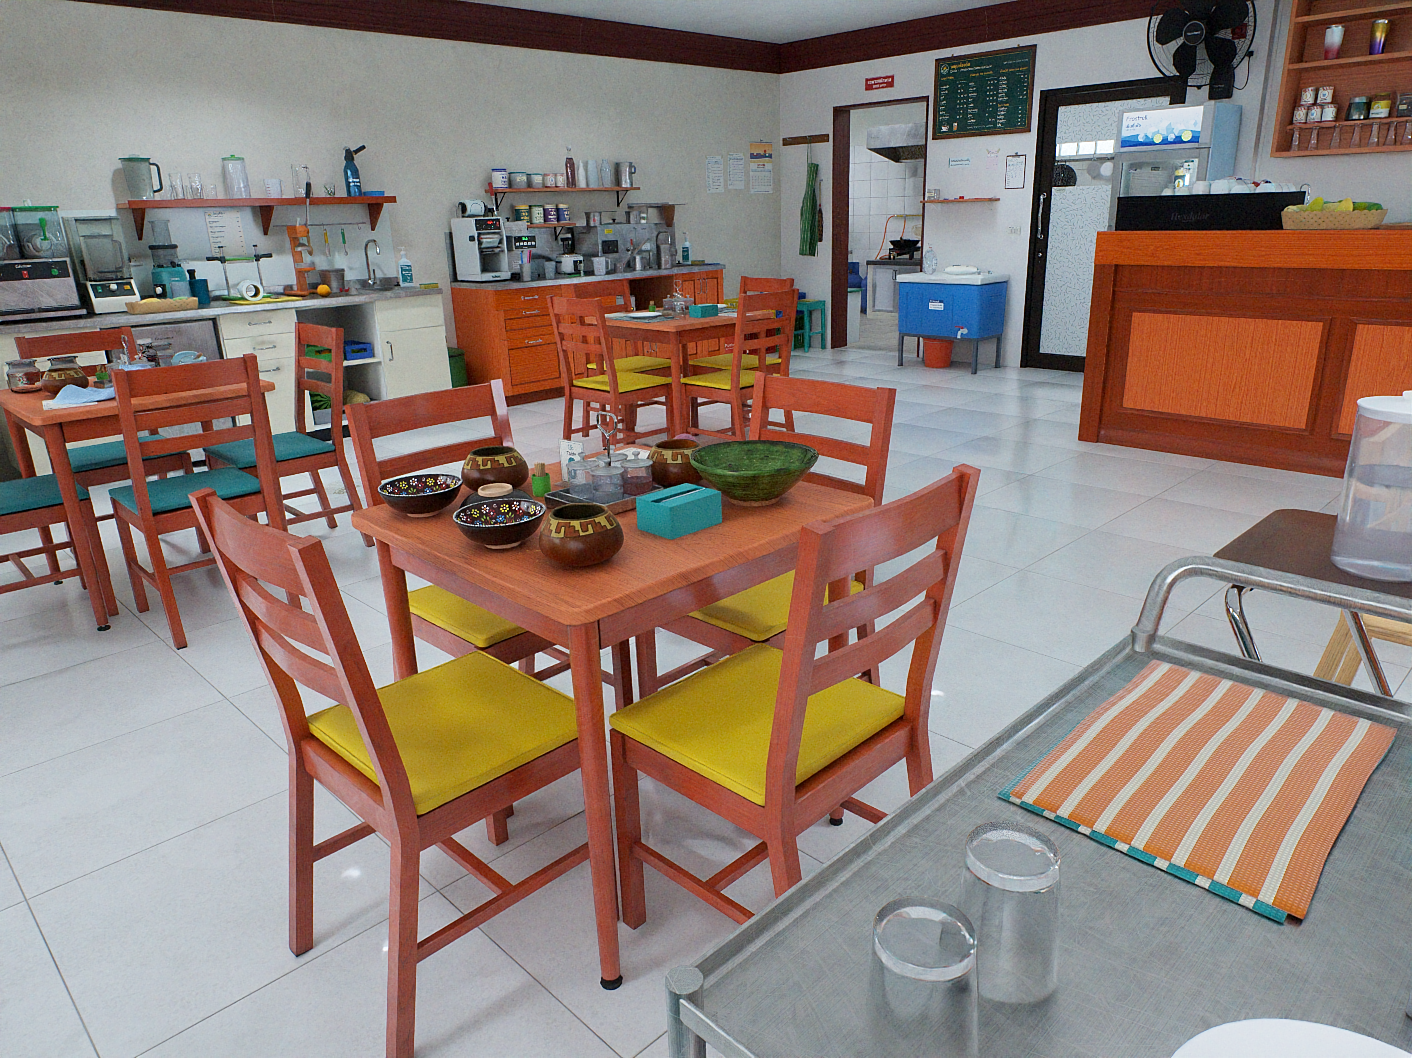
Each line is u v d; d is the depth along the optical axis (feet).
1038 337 24.853
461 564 5.264
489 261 22.643
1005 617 10.293
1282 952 2.106
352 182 19.894
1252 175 20.609
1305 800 2.586
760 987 2.057
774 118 28.736
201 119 18.161
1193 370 16.018
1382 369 14.142
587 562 5.038
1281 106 19.282
